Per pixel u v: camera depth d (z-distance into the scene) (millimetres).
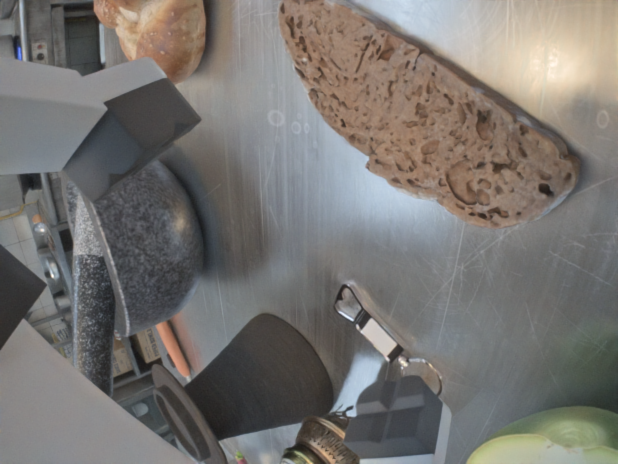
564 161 126
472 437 218
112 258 303
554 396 169
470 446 221
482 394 205
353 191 236
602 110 122
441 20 159
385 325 245
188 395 262
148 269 324
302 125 250
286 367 307
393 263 229
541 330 169
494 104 141
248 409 293
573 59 124
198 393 293
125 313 326
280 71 248
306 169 260
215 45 292
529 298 170
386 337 244
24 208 2431
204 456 271
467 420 218
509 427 146
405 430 73
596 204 135
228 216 355
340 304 277
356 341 276
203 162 360
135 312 332
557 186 131
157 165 363
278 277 324
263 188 302
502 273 178
